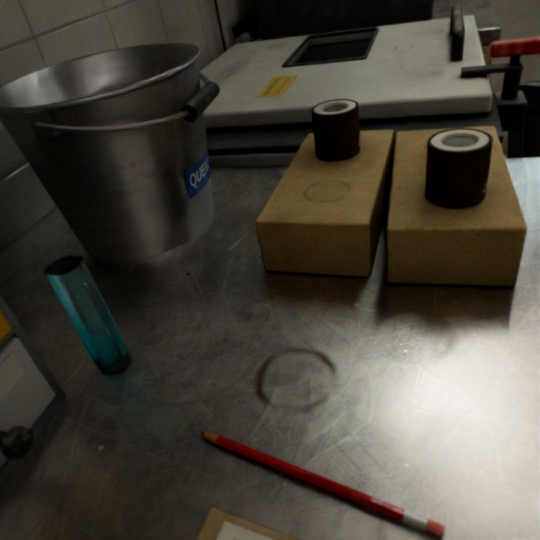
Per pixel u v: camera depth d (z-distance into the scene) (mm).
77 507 326
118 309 499
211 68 1085
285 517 297
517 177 580
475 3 1428
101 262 582
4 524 325
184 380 404
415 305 430
